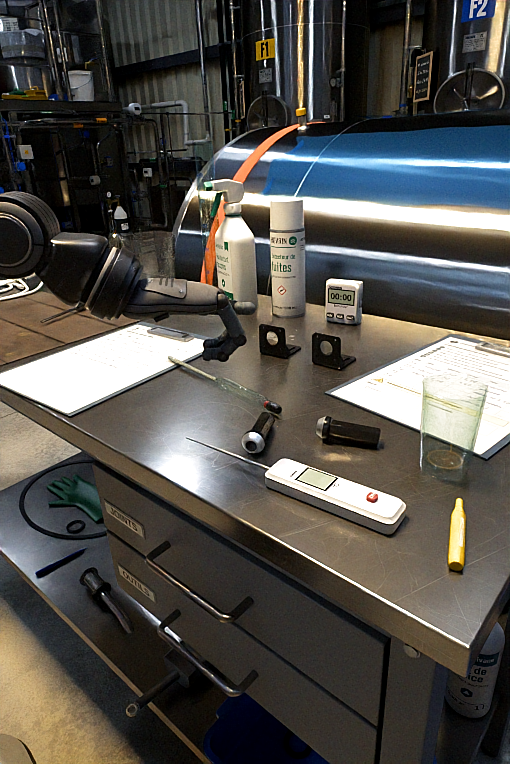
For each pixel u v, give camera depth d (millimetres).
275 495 496
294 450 567
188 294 457
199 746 952
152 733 1172
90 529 1518
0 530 1532
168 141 7181
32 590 1575
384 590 385
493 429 581
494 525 444
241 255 996
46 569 1368
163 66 6620
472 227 1032
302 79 4109
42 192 6211
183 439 599
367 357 800
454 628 353
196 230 1517
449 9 3225
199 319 1017
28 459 2259
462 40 3211
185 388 727
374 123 1405
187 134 6557
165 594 707
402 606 371
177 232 1568
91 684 1287
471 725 964
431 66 3408
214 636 652
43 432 2474
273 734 962
